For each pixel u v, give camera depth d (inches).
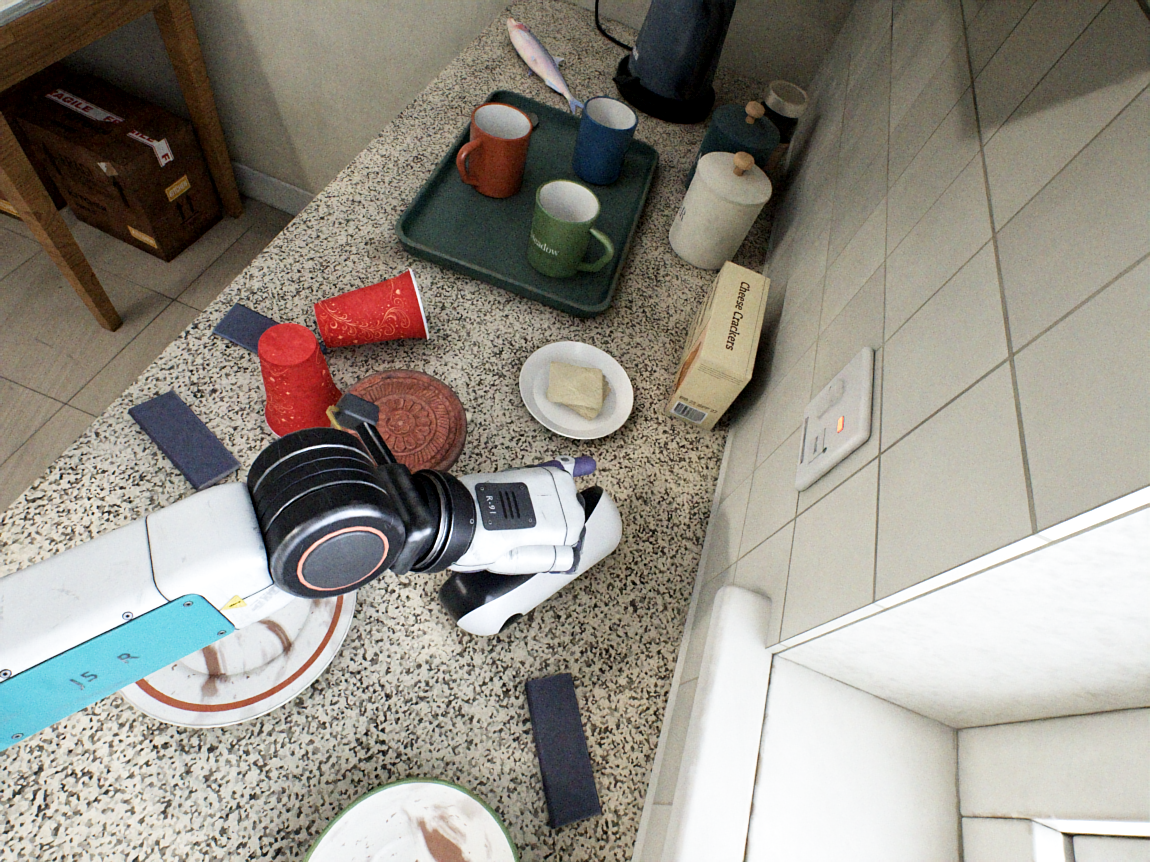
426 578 21.96
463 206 32.16
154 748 17.61
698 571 24.44
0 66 43.47
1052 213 11.74
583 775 19.58
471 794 16.66
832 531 15.31
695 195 31.56
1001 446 10.56
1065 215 11.34
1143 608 9.63
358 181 31.86
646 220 35.45
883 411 15.21
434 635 21.00
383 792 16.36
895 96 24.45
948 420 12.38
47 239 52.50
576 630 22.18
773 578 17.63
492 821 16.60
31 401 57.75
